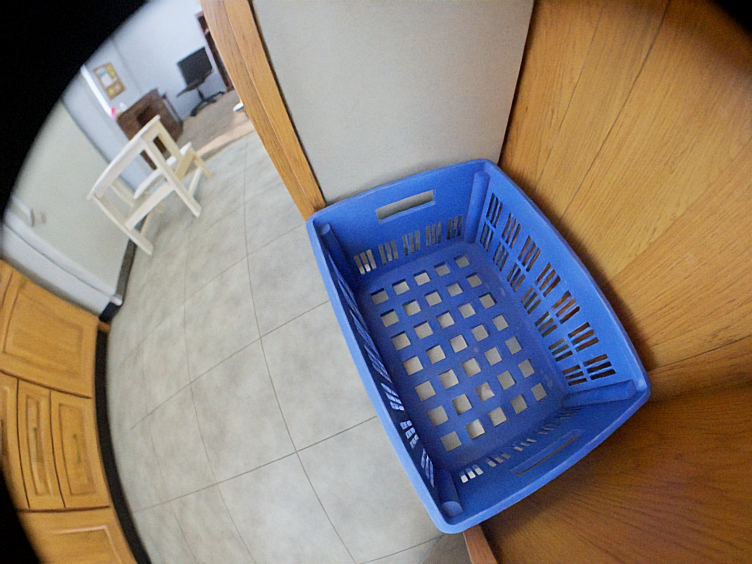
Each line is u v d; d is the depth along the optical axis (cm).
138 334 58.1
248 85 11.4
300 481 49.0
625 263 25.7
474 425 40.2
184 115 137.1
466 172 31.1
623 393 24.2
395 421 22.6
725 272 12.9
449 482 28.0
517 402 41.2
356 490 49.0
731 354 14.4
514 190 28.8
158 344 57.1
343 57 12.8
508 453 32.3
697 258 15.6
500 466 28.7
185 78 75.0
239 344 57.4
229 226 69.1
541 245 30.0
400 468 50.6
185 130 120.2
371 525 46.9
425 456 32.1
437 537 46.3
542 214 27.5
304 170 22.9
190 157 61.0
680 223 15.8
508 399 40.2
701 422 15.6
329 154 23.5
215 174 80.8
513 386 40.7
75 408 27.2
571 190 27.6
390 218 34.4
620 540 11.4
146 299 62.1
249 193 73.5
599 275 31.1
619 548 10.8
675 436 17.6
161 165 42.9
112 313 59.2
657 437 20.1
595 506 17.4
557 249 27.5
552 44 13.1
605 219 25.3
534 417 39.4
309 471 49.8
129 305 61.8
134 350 56.3
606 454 25.1
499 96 23.2
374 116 21.2
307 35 8.9
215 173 81.1
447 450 39.2
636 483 16.2
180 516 42.4
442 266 47.8
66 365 25.9
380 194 28.9
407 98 20.4
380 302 45.7
